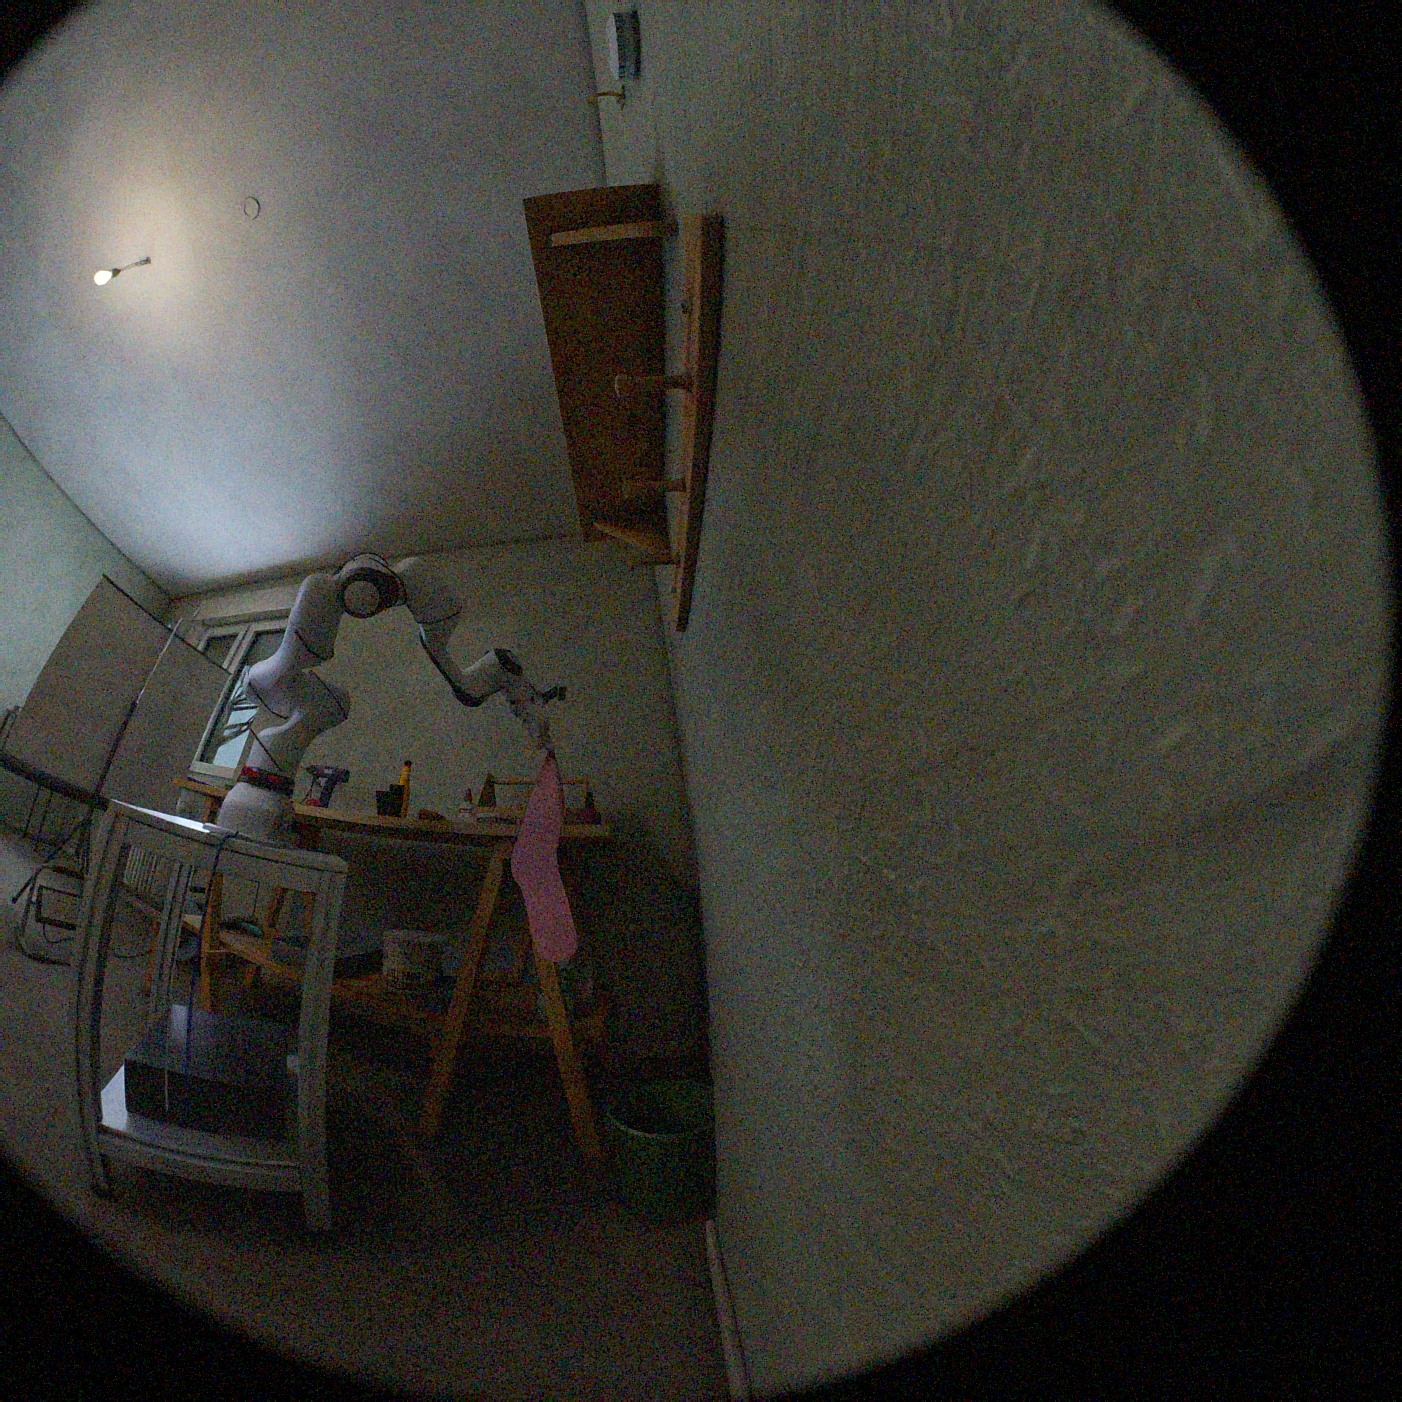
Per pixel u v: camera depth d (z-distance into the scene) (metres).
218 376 1.323
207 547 2.257
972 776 0.074
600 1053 0.781
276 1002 0.832
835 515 0.141
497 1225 0.198
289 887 0.411
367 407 1.623
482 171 0.885
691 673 0.550
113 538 2.021
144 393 1.252
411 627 2.075
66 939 0.436
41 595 1.405
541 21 0.448
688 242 0.218
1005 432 0.057
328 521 2.190
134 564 2.295
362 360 1.430
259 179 0.704
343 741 1.671
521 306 1.322
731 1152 0.206
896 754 0.109
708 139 0.155
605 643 1.864
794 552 0.185
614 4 0.197
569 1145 0.431
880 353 0.093
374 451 1.829
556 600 2.069
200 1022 0.323
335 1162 0.253
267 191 0.754
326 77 0.470
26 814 1.019
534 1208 0.246
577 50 0.546
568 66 0.594
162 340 1.077
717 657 0.381
